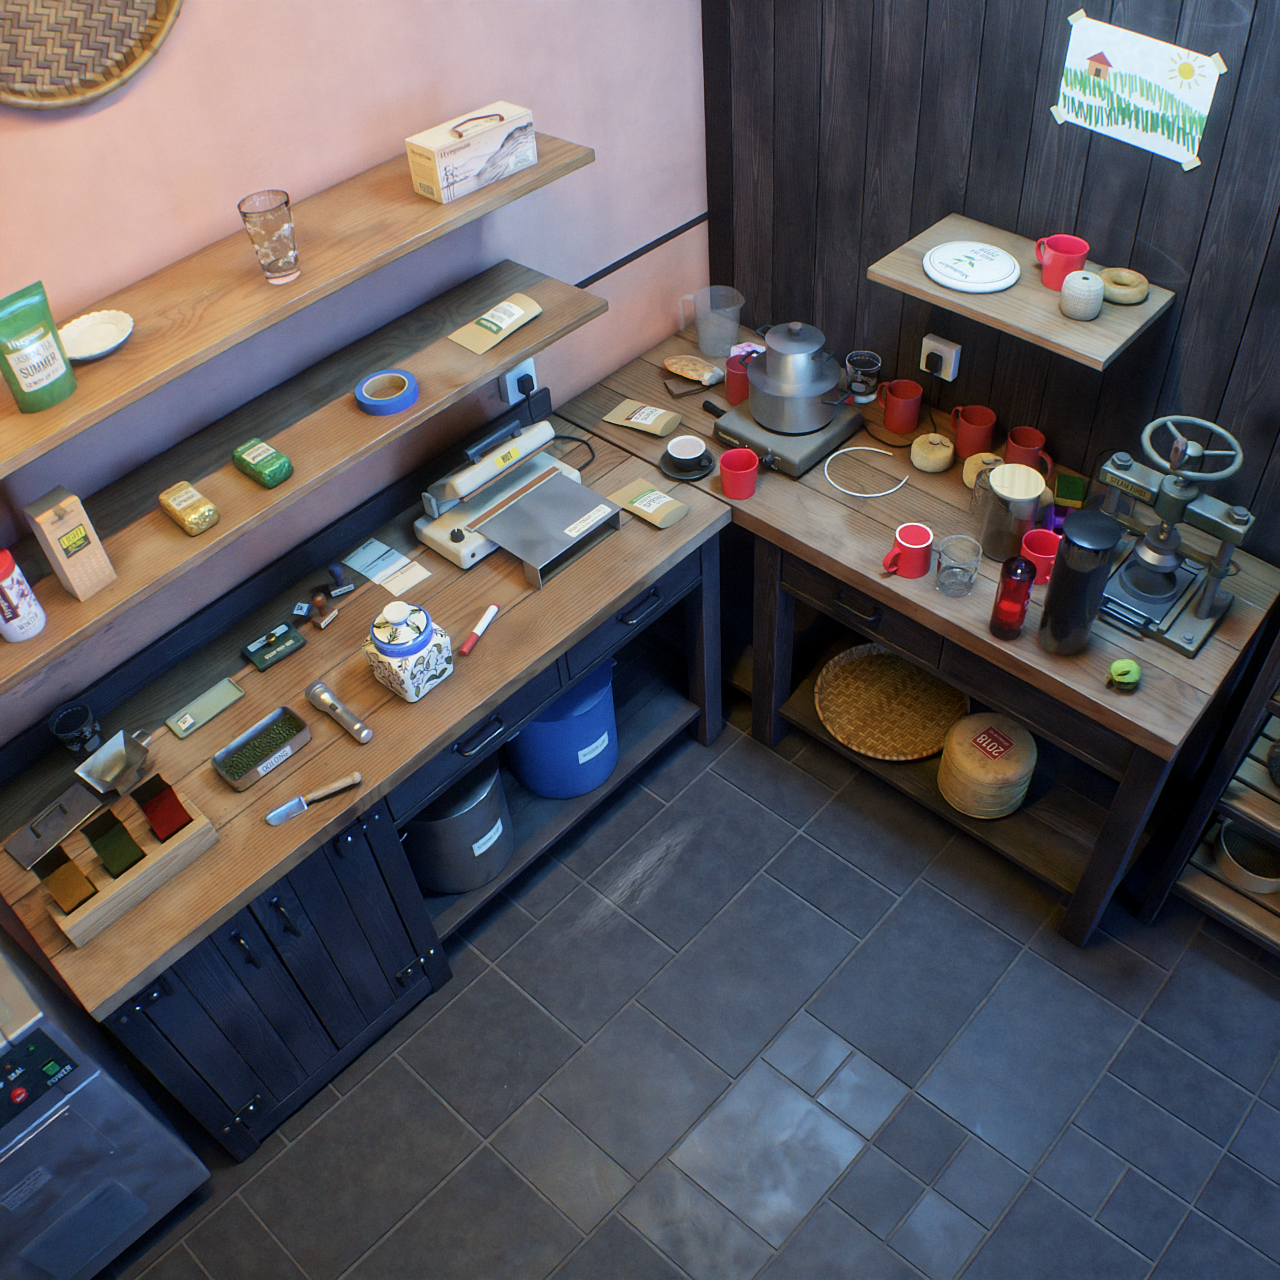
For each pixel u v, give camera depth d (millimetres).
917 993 2531
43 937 1844
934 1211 2194
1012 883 2706
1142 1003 2463
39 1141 1797
